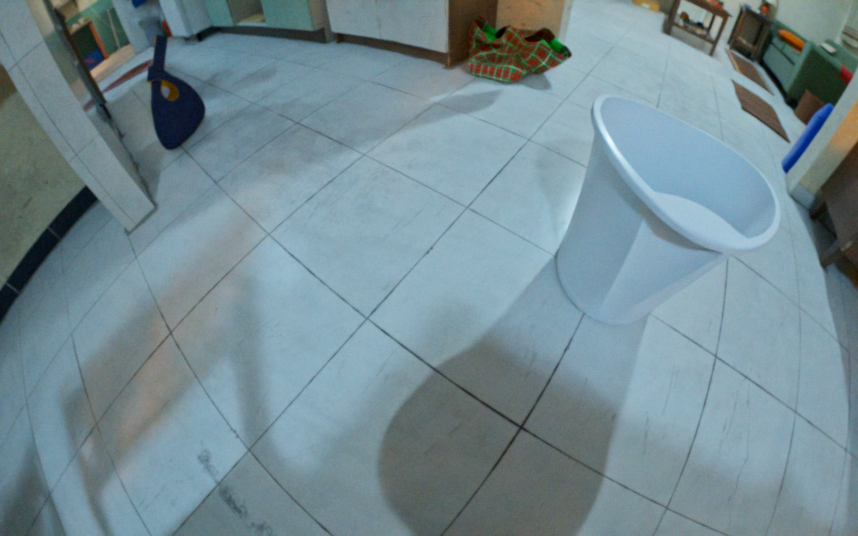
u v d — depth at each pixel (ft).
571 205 2.364
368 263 2.096
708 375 1.532
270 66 4.208
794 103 4.911
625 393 1.548
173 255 2.158
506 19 3.867
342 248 2.168
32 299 1.823
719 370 1.537
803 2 3.925
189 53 5.699
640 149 1.633
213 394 1.561
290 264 2.099
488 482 1.337
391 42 4.051
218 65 4.655
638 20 6.531
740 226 1.136
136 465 1.204
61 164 2.057
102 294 1.922
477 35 3.354
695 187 1.501
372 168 2.627
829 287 1.758
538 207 2.353
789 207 2.420
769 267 1.963
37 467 0.892
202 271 2.069
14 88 1.131
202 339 1.763
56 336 1.630
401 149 2.763
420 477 1.362
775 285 1.853
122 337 1.716
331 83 3.617
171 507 1.103
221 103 3.624
